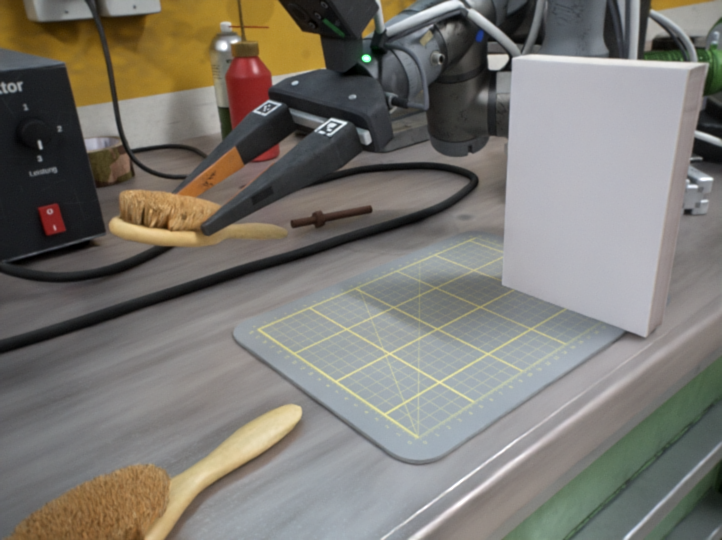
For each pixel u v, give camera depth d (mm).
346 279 598
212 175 496
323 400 426
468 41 560
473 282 571
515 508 382
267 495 356
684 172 439
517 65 483
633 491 624
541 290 533
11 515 354
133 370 477
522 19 732
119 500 327
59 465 388
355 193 825
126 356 495
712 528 772
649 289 461
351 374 451
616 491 622
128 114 1084
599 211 471
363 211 741
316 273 613
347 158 476
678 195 445
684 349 485
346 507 345
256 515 344
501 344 477
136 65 1069
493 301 538
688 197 688
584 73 446
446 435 388
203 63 1141
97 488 330
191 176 491
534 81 477
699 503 807
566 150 475
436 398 422
